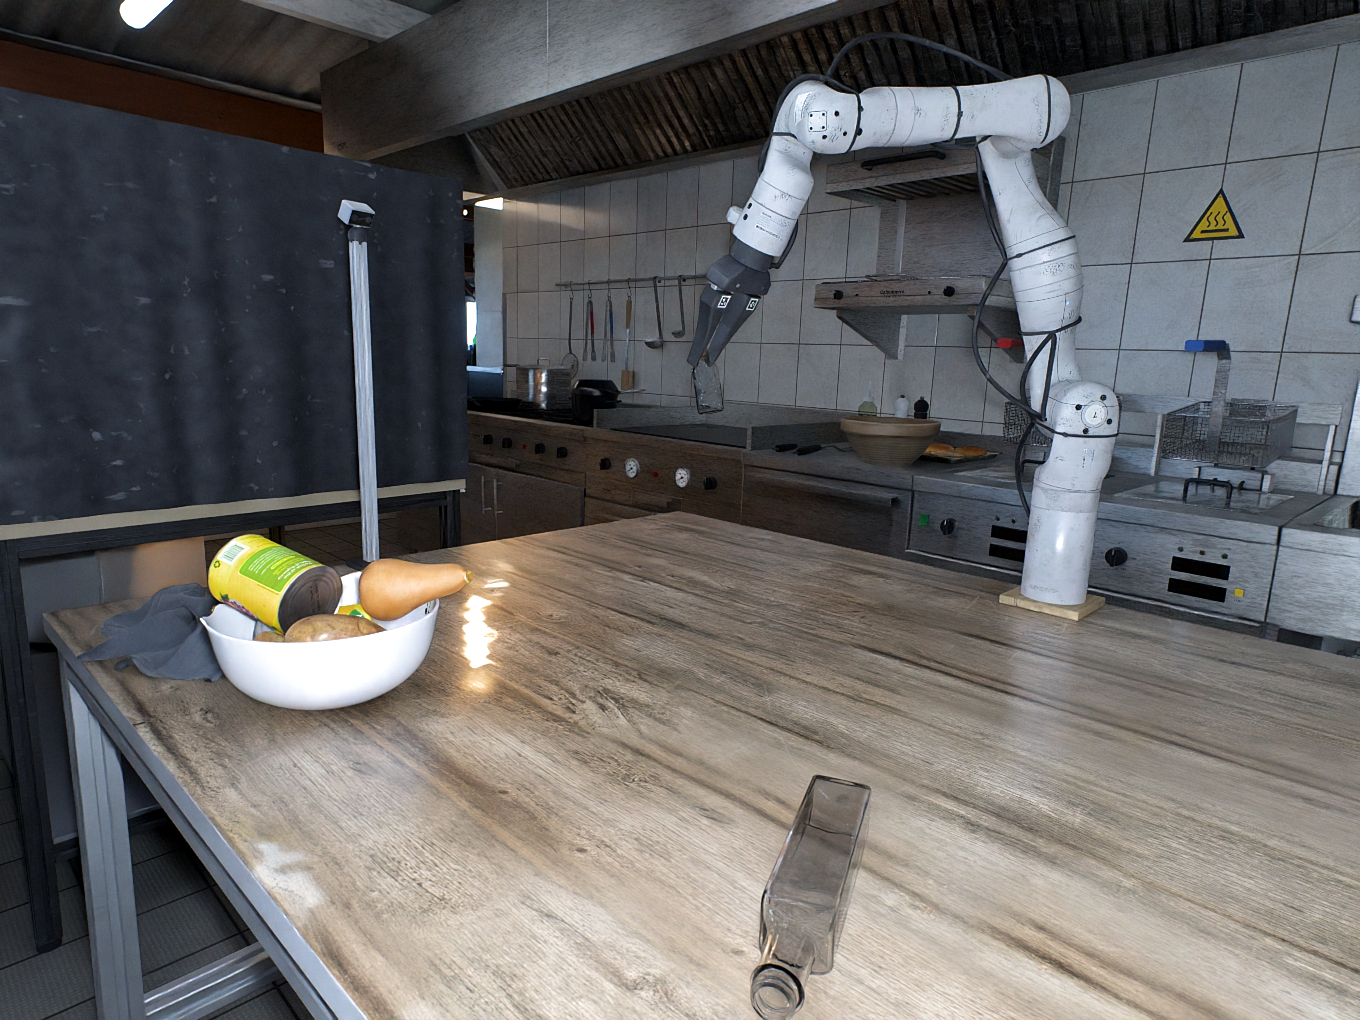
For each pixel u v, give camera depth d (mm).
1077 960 522
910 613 1218
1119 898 584
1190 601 1775
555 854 610
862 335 2861
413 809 663
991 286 1227
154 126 1541
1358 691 981
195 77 3899
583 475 3215
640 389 3795
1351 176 2094
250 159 1659
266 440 1765
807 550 1591
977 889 588
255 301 1707
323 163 1767
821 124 1005
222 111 4094
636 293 3981
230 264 1668
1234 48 2129
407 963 500
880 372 3090
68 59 3660
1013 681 972
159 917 1745
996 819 678
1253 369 2278
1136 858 632
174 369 1627
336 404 1871
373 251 1870
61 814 1698
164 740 765
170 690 872
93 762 1116
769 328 3435
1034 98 1087
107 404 1556
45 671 2403
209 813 650
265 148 1678
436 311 2010
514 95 2802
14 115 1395
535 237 4495
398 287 1932
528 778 716
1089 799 715
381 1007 467
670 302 3825
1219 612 1741
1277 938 551
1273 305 2232
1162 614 1797
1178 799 721
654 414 3382
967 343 2840
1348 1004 497
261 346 1728
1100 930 551
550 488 3343
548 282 4460
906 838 646
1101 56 2332
